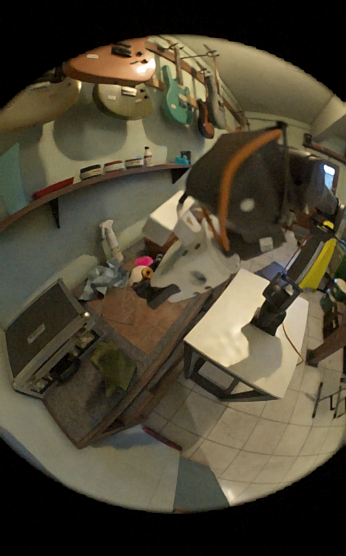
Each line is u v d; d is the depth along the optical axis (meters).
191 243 0.167
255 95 0.844
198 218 0.894
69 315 0.338
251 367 0.318
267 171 0.068
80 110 0.241
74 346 0.327
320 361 0.784
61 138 0.275
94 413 0.238
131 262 0.743
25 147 0.175
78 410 0.232
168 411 0.747
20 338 0.254
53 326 0.306
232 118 1.348
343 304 0.958
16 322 0.294
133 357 0.387
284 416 0.541
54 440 0.099
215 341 0.393
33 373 0.203
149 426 0.647
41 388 0.208
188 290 0.171
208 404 0.771
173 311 0.511
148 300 0.192
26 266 0.379
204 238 0.142
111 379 0.318
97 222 0.623
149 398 0.504
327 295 1.159
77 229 0.545
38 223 0.376
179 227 0.156
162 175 0.854
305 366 0.811
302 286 1.370
